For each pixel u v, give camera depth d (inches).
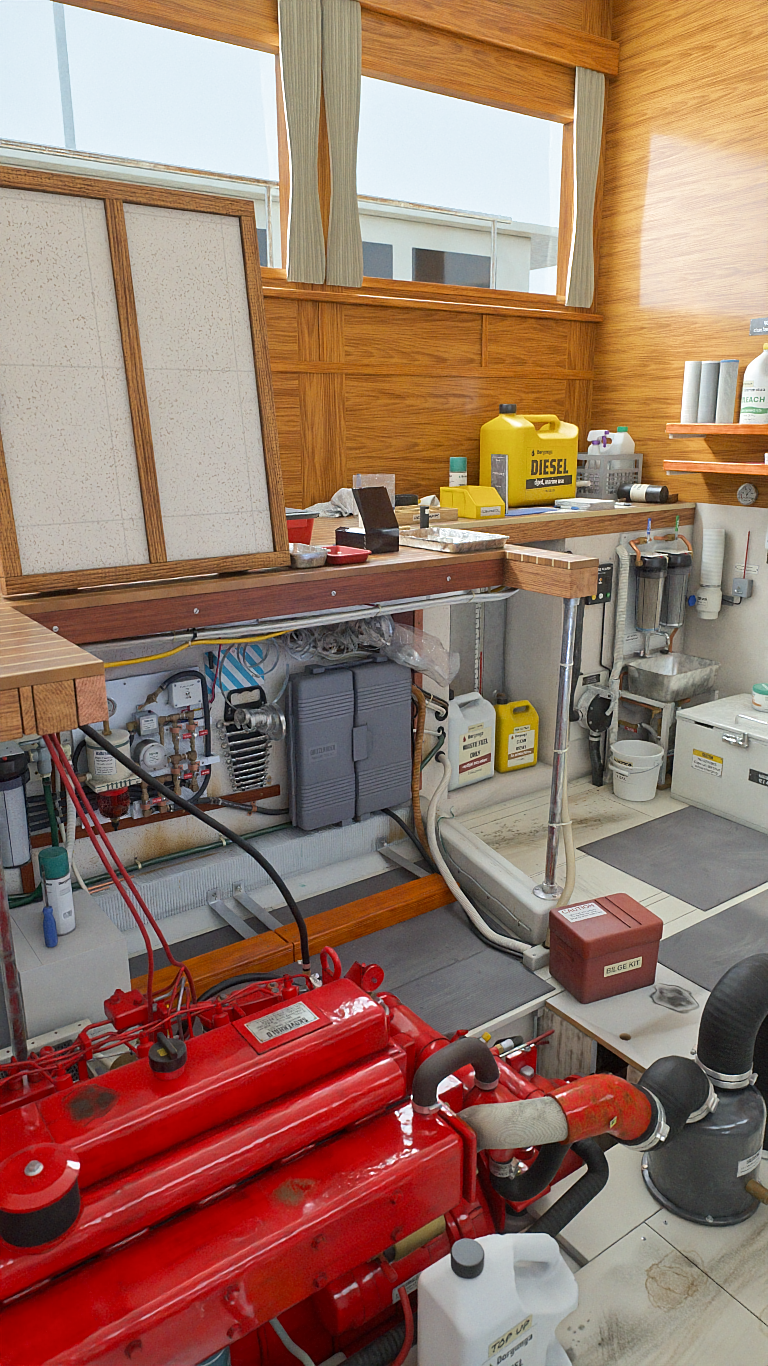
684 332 148.81
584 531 138.71
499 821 135.03
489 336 150.01
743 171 136.40
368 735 116.18
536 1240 53.81
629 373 158.78
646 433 157.98
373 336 137.67
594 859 123.34
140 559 78.64
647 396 156.58
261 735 113.79
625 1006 92.63
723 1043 67.04
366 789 118.43
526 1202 68.24
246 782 113.43
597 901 97.55
